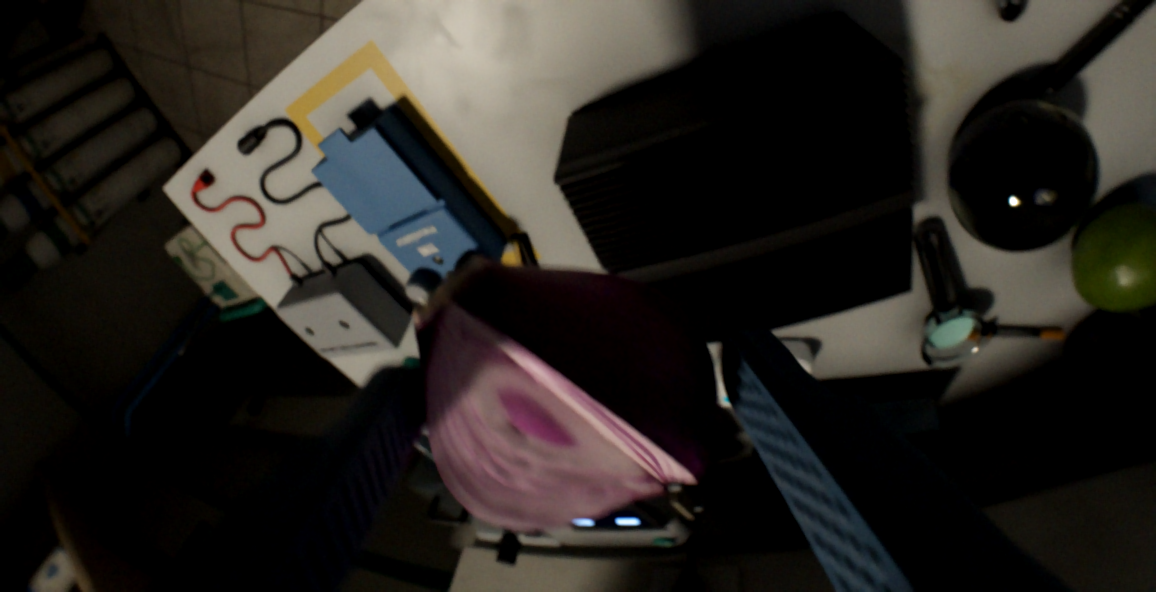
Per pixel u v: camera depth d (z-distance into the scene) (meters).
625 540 0.296
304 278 0.383
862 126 0.142
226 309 1.126
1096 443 0.164
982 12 0.145
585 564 0.359
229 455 1.011
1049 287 0.182
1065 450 0.179
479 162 0.266
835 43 0.155
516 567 0.393
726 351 0.087
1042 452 0.193
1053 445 0.189
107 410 1.244
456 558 0.492
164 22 1.537
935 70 0.165
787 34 0.184
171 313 1.628
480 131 0.256
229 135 0.322
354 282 0.322
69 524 0.535
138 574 0.544
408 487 0.655
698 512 0.292
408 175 0.251
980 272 0.198
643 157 0.170
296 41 1.394
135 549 0.634
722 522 0.354
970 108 0.165
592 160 0.184
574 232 0.271
